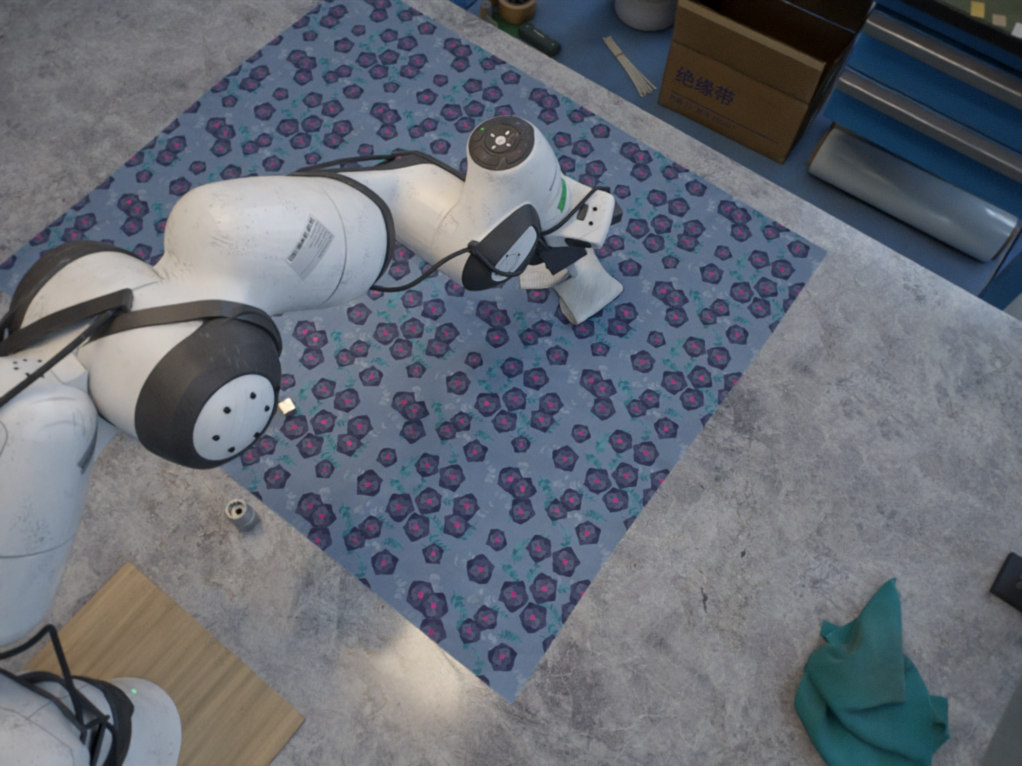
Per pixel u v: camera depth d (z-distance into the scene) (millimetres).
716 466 1088
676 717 955
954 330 1180
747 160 1972
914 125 1521
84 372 562
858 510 1064
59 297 587
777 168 1963
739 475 1083
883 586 1013
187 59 1387
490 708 957
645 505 1063
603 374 1142
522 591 1014
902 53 1463
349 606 1004
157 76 1369
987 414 1124
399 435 1100
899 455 1097
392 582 1017
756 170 1960
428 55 1396
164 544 1034
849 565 1033
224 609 1001
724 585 1021
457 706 957
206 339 560
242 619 996
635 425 1110
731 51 1792
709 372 1146
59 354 538
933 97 1488
